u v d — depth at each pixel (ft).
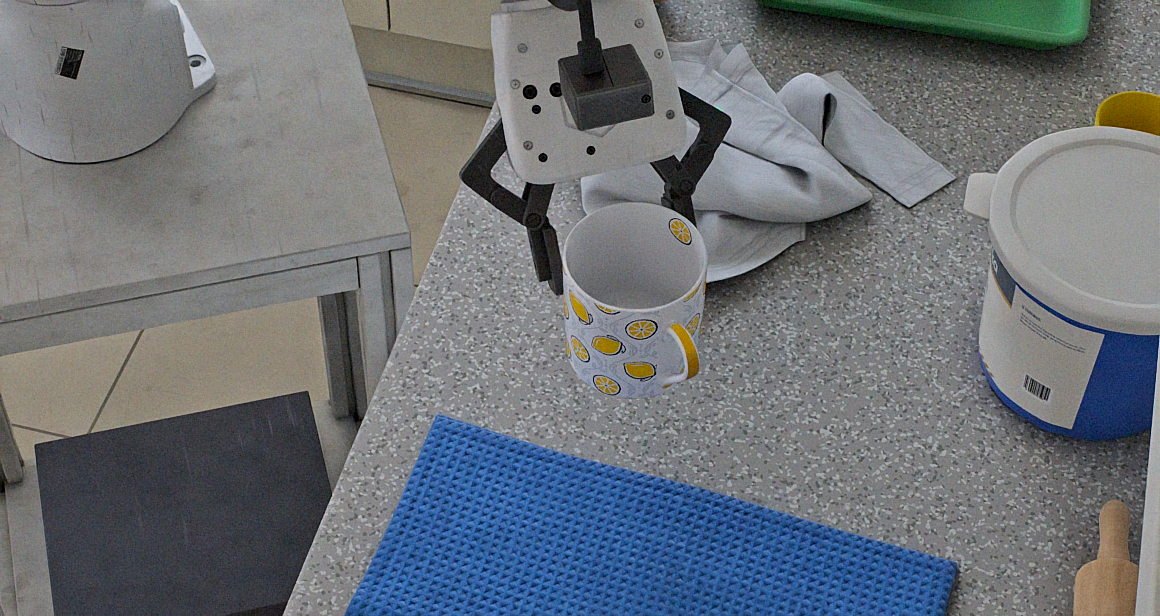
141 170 4.893
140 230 4.764
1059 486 3.931
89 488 6.501
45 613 6.574
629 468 3.935
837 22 4.807
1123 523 3.765
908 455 3.972
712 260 4.289
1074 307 3.672
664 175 3.778
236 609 6.218
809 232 4.358
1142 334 3.669
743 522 3.835
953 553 3.823
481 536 3.804
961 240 4.353
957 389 4.084
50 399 7.766
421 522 3.818
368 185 4.878
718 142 3.810
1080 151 3.942
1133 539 3.853
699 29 4.779
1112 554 3.713
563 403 4.036
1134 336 3.712
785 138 4.462
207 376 7.858
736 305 4.216
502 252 4.298
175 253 4.719
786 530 3.825
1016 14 4.828
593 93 3.433
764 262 4.275
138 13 4.757
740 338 4.158
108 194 4.838
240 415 6.709
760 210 4.312
